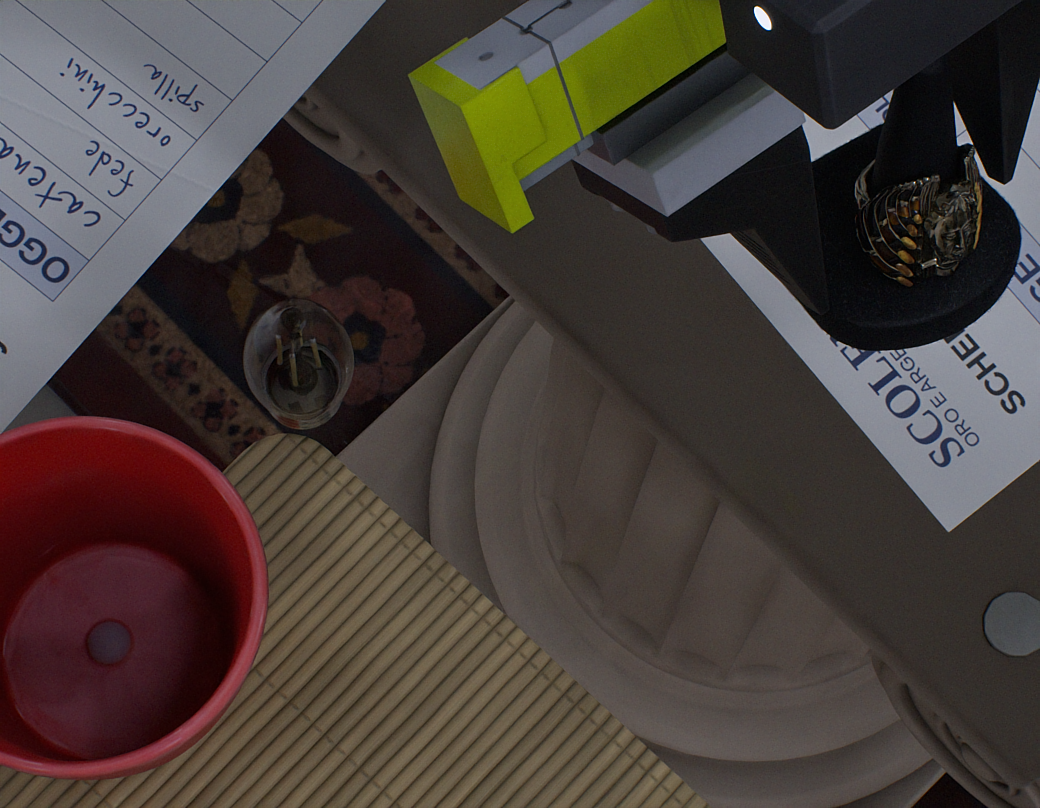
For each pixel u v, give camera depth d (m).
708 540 1.250
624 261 0.950
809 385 0.938
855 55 0.475
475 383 1.615
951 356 0.923
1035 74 0.620
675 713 1.519
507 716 0.883
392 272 1.723
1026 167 0.943
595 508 1.375
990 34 0.605
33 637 0.879
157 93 0.944
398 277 1.722
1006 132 0.627
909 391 0.919
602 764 0.879
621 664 1.522
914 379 0.920
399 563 0.896
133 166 0.936
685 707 1.518
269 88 0.945
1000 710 0.908
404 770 0.877
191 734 0.783
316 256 1.724
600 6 0.553
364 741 0.880
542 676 0.887
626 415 1.220
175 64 0.947
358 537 0.898
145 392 1.697
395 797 0.875
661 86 0.570
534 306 0.953
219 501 0.808
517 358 1.582
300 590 0.893
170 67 0.946
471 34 0.972
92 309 0.921
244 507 0.802
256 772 0.876
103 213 0.931
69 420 0.808
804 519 0.925
